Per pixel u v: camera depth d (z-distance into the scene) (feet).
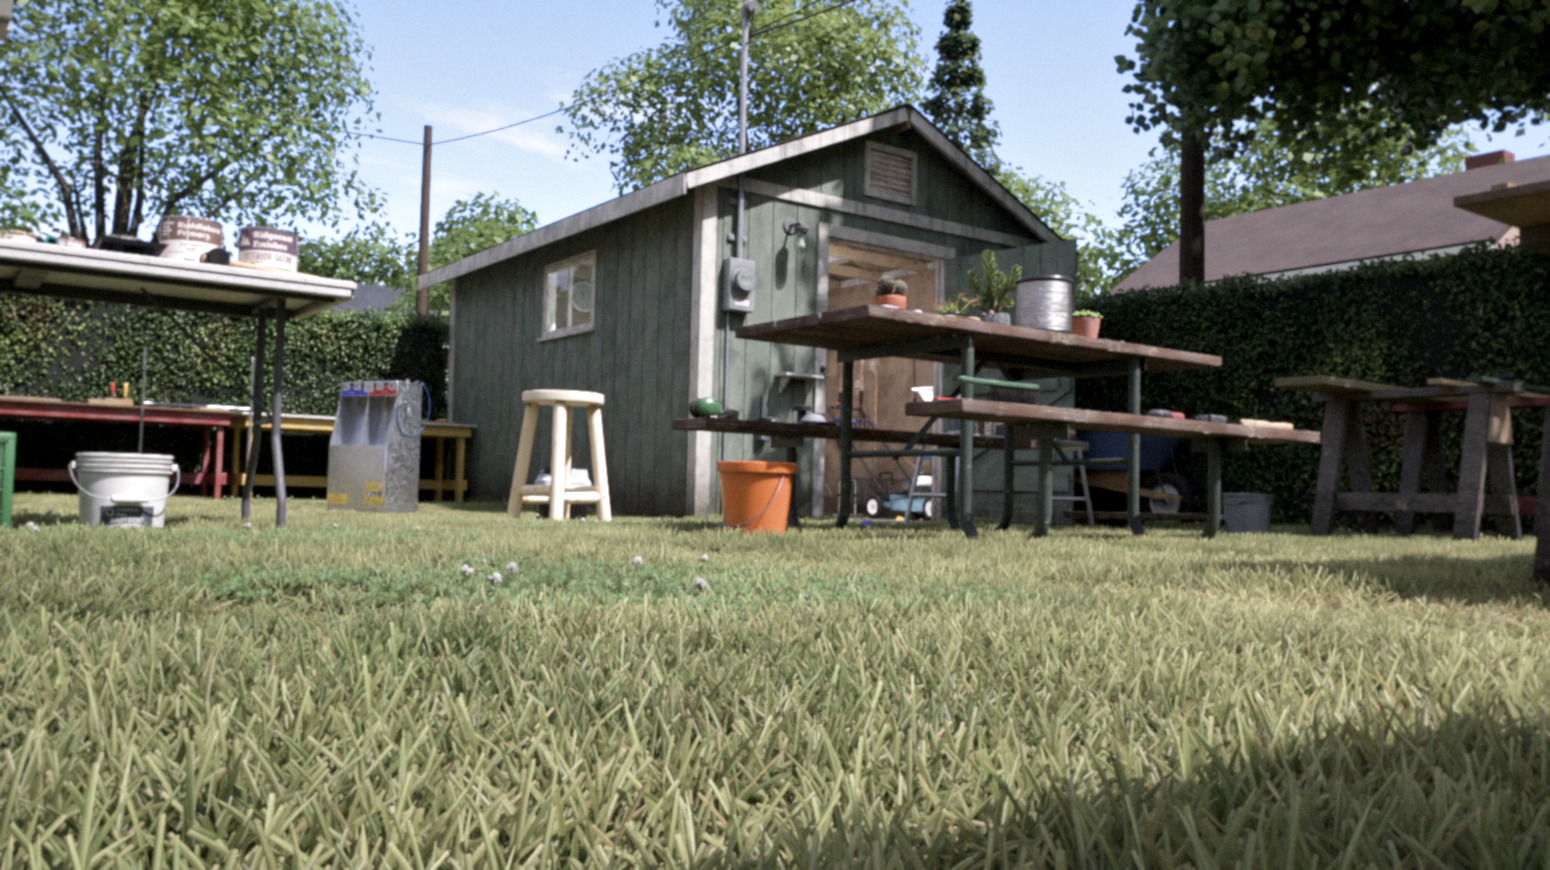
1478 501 16.857
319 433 34.738
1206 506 27.330
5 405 27.997
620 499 27.724
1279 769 1.918
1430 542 16.644
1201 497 27.447
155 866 1.077
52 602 4.036
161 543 7.265
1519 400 19.262
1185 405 27.913
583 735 2.023
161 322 32.363
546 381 31.282
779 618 3.690
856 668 2.772
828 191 27.427
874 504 32.006
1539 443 21.764
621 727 2.198
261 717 1.967
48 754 1.699
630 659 3.006
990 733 2.263
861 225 27.990
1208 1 27.075
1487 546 15.482
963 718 2.137
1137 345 14.373
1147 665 2.868
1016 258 27.907
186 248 11.305
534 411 17.574
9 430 30.163
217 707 1.682
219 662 2.612
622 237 28.279
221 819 1.494
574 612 3.575
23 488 30.313
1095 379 30.013
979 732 1.968
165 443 32.234
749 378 25.973
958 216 29.891
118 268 9.826
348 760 1.745
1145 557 8.488
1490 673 2.648
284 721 2.065
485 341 34.767
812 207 27.137
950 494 16.994
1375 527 19.321
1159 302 28.429
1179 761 2.059
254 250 11.697
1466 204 7.254
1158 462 27.190
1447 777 1.878
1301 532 20.529
